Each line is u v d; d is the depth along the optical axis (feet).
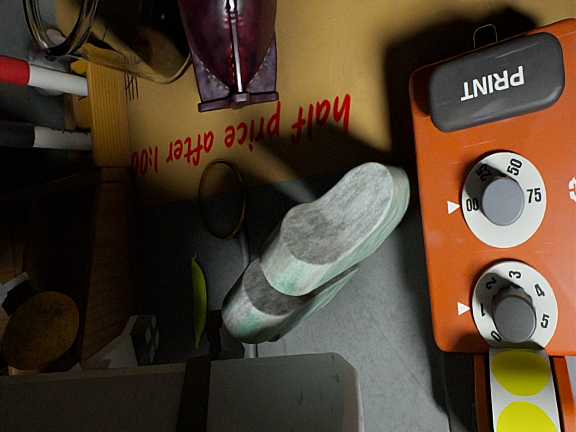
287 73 1.101
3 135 1.117
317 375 0.558
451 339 0.755
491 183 0.646
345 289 1.041
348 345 1.044
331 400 0.519
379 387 1.004
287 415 0.510
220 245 1.263
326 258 0.609
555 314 0.655
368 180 0.705
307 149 1.080
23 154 1.892
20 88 1.878
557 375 0.650
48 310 0.867
